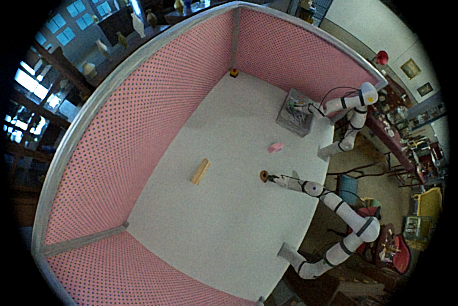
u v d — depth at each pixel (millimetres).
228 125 1019
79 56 2907
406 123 1002
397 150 1149
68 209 284
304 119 1031
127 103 436
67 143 227
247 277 681
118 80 321
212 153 947
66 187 270
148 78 468
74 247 286
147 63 416
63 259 194
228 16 638
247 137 995
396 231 1310
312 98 1042
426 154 1407
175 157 928
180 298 440
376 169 1789
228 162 932
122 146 516
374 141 2001
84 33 2451
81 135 270
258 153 960
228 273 690
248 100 1103
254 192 875
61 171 223
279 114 1050
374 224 253
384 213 1487
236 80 1175
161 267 616
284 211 837
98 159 401
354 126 550
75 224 322
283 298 912
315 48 641
